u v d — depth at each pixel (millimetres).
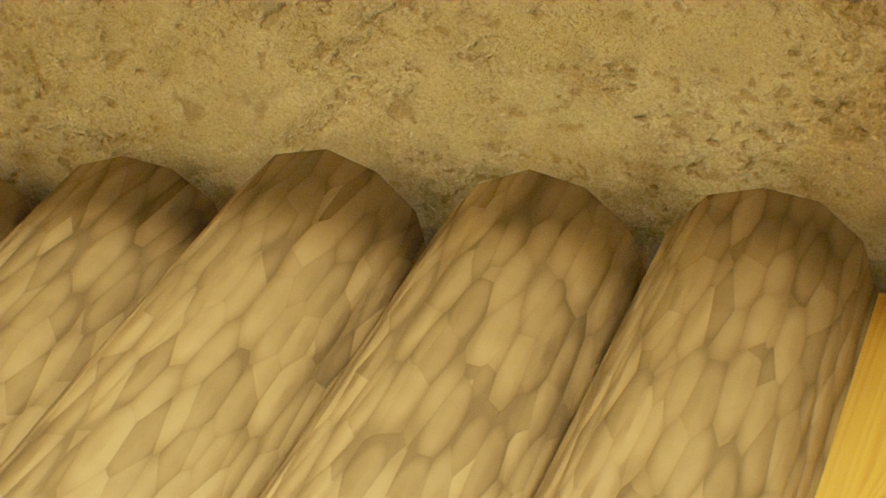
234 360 1018
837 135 1133
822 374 997
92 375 999
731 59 1133
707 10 1125
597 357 1071
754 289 1018
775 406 953
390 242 1149
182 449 963
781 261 1041
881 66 1108
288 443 1026
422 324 1016
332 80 1209
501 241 1080
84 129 1271
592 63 1158
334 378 1075
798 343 997
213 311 1043
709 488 886
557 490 907
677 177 1175
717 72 1138
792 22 1113
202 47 1223
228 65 1223
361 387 980
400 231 1160
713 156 1162
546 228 1097
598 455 913
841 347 1032
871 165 1134
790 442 944
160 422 968
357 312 1105
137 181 1201
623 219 1197
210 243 1101
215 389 998
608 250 1114
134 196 1188
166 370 998
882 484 960
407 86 1197
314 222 1123
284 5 1195
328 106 1217
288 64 1212
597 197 1194
